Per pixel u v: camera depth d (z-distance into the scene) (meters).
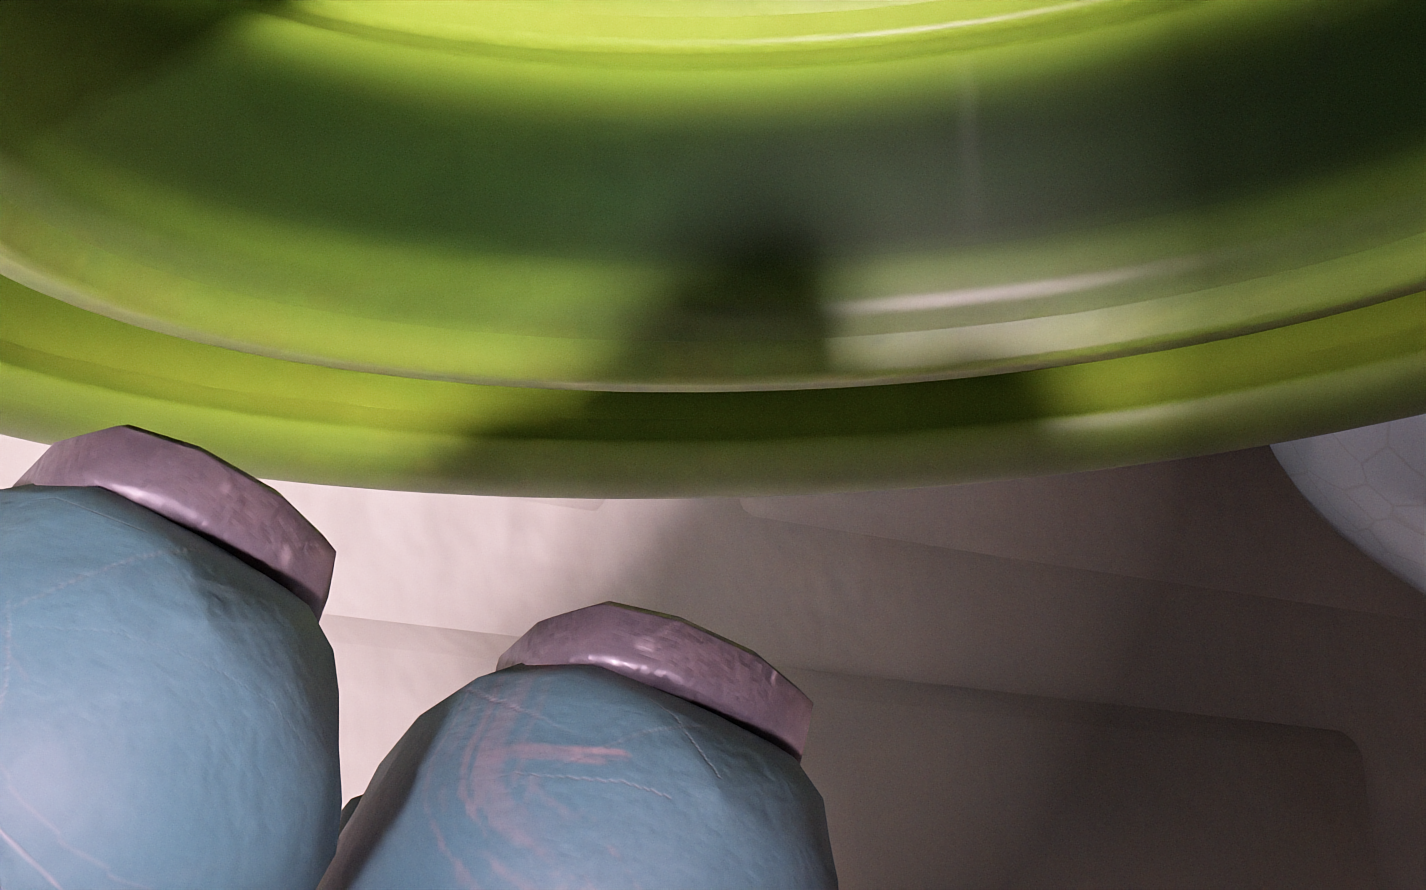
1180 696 0.366
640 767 0.089
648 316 0.193
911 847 0.331
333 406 0.199
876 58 0.197
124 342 0.193
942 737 0.338
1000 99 0.194
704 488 0.204
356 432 0.198
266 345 0.184
